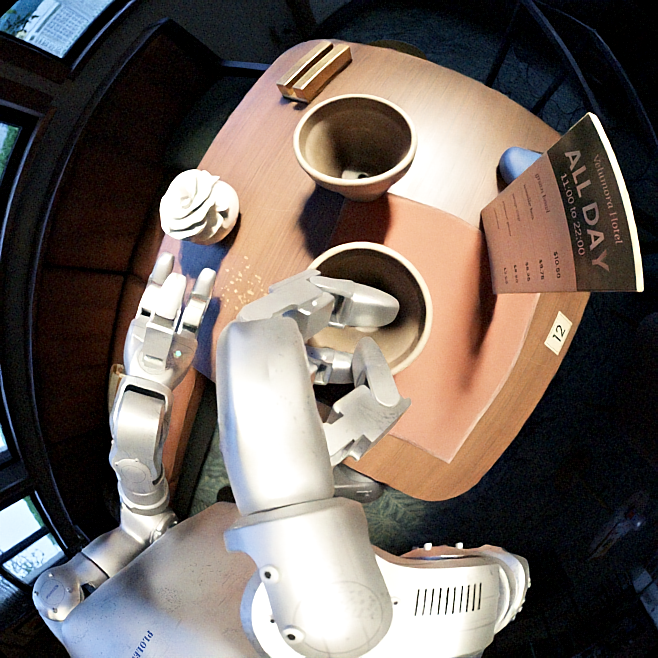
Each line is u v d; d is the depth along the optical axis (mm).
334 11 655
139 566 127
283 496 71
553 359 253
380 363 145
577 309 236
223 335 102
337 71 249
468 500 1033
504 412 277
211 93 466
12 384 437
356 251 203
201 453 1146
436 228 268
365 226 285
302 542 57
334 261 215
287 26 581
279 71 270
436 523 1085
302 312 124
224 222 277
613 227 69
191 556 158
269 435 78
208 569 147
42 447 559
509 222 192
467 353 279
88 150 353
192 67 414
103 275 635
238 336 97
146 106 408
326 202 291
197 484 1382
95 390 762
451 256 269
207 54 400
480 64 693
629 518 311
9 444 457
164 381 220
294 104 277
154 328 191
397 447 312
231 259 325
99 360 733
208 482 1353
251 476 73
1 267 297
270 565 51
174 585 117
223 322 339
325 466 82
